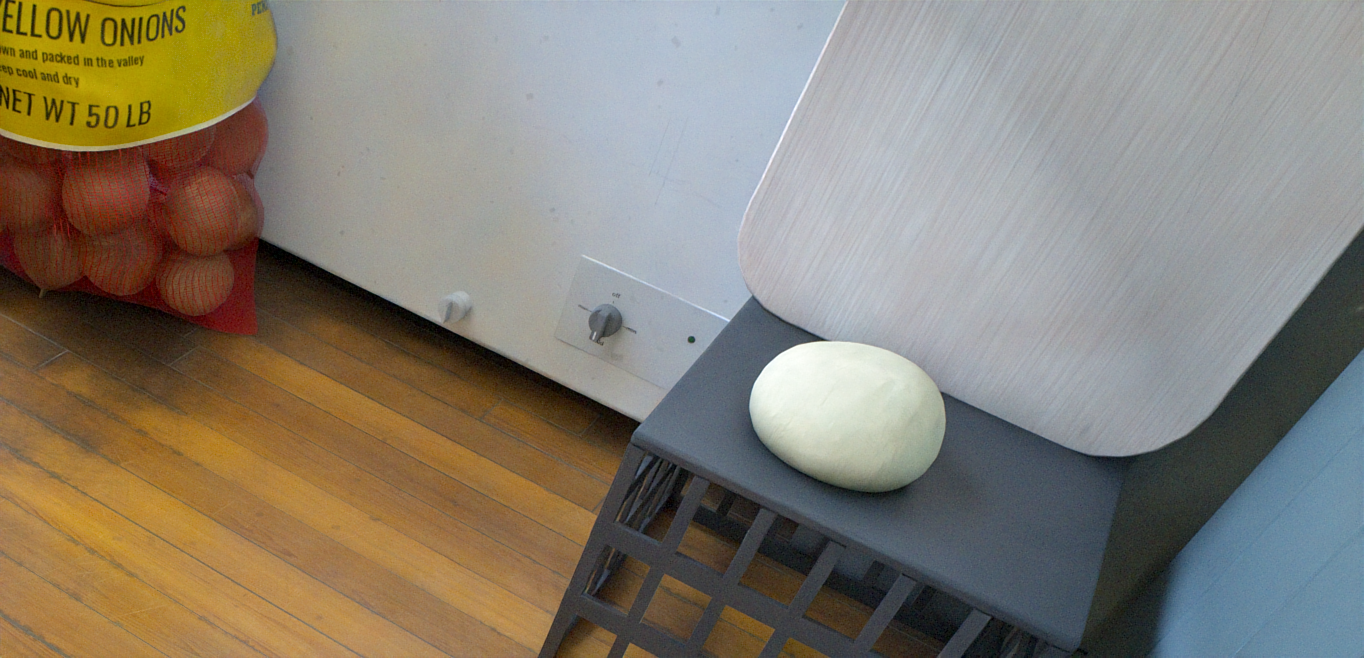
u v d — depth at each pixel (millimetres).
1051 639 834
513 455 1342
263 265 1537
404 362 1435
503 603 1177
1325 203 838
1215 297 895
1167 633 923
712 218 1192
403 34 1263
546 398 1428
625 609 1197
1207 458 1021
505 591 1189
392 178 1362
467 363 1453
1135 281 916
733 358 1011
